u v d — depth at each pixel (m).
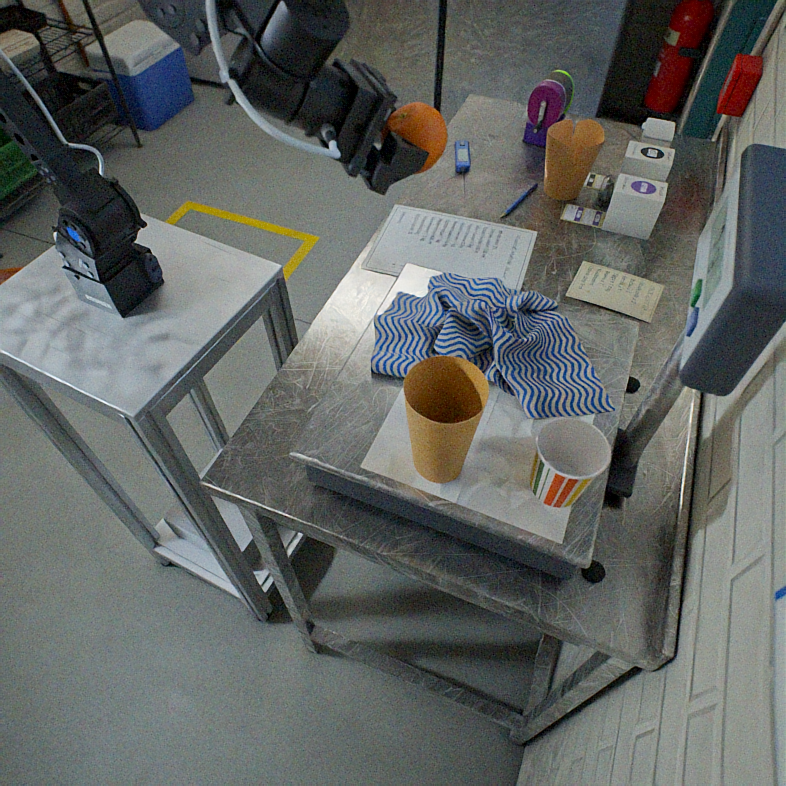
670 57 2.459
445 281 0.884
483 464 0.688
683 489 0.733
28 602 1.562
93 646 1.495
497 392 0.756
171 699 1.421
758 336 0.430
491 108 1.418
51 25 2.629
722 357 0.457
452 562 0.712
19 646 1.493
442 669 1.468
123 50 2.828
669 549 0.699
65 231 0.758
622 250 1.086
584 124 1.137
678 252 1.083
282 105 0.466
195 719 1.395
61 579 1.602
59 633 1.514
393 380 0.768
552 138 1.101
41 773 1.329
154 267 0.887
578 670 0.857
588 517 0.648
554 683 1.260
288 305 1.015
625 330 0.827
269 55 0.424
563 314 0.847
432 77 2.641
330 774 1.329
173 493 0.964
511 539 0.637
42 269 0.939
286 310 1.015
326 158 2.935
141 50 2.840
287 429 0.832
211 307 0.888
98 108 2.740
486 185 1.217
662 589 0.677
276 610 1.554
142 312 0.880
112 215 0.762
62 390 0.833
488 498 0.660
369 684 1.446
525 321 0.819
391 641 1.507
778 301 0.404
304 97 0.467
